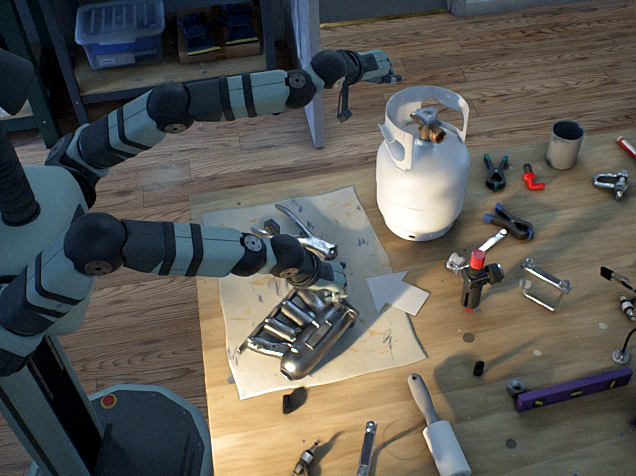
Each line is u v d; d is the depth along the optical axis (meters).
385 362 1.493
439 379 1.464
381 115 3.396
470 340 1.522
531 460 1.342
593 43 3.720
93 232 1.032
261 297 1.618
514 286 1.611
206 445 2.064
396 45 3.771
